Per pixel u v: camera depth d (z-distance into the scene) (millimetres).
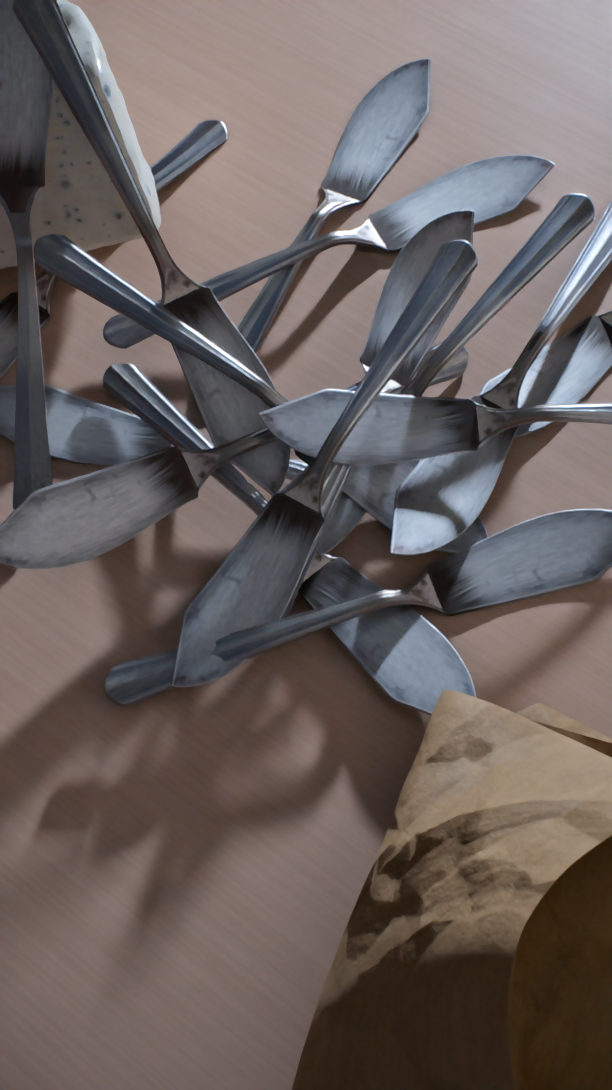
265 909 414
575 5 586
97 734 442
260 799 430
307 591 457
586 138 552
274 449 475
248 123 562
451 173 543
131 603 464
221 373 475
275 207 541
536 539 466
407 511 463
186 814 429
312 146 555
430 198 538
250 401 475
